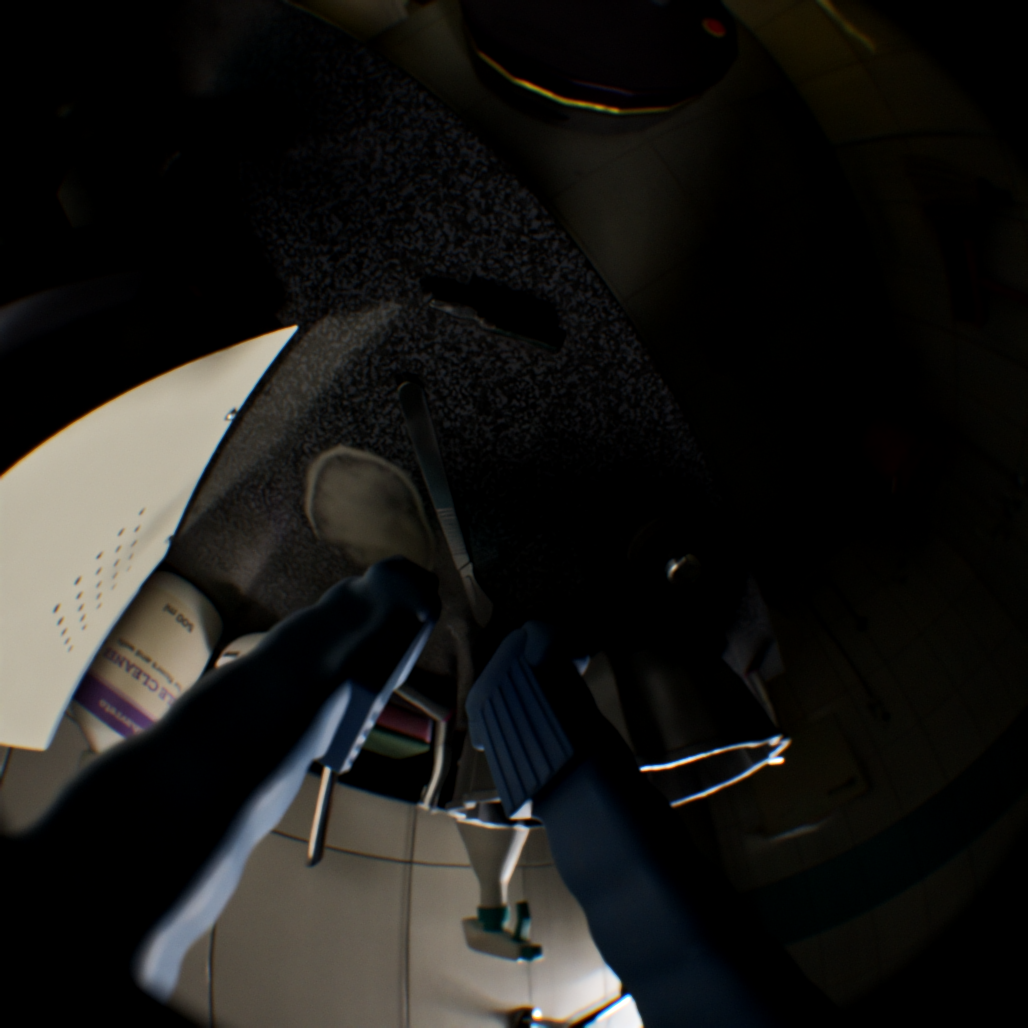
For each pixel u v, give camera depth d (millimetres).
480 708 82
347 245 101
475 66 386
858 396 879
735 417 934
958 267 295
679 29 216
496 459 153
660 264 709
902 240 450
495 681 81
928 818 313
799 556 1289
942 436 698
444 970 155
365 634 56
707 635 239
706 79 284
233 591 199
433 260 108
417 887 232
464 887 266
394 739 261
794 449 996
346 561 183
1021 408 284
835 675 975
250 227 90
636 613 216
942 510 825
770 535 1204
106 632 109
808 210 574
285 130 69
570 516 171
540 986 176
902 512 1094
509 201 97
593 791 51
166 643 154
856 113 255
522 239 105
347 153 81
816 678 1029
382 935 161
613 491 164
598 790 50
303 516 166
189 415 81
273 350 107
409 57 383
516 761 63
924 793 395
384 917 181
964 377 486
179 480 112
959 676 539
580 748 55
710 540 185
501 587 197
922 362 653
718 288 734
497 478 158
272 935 97
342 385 131
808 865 534
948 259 330
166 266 61
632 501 168
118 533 76
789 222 606
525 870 339
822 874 468
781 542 1231
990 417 427
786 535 1211
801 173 514
